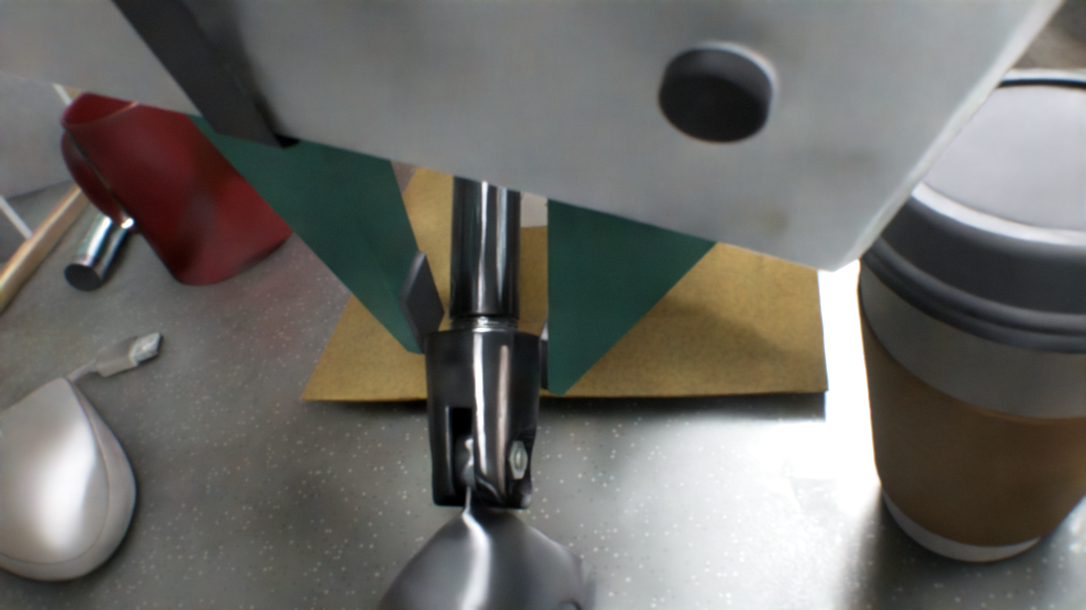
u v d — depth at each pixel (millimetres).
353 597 209
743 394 215
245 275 350
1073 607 153
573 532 206
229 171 326
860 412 207
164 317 345
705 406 224
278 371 291
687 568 189
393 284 143
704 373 223
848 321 232
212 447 270
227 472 258
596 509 209
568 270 110
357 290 147
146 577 233
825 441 204
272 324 315
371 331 275
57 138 497
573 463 223
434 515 222
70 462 238
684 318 233
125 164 303
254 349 306
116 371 320
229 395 289
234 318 327
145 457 276
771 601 176
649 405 230
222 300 340
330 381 266
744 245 52
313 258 343
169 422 287
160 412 293
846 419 207
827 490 193
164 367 315
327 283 325
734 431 215
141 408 299
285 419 270
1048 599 156
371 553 218
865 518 184
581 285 113
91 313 369
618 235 96
